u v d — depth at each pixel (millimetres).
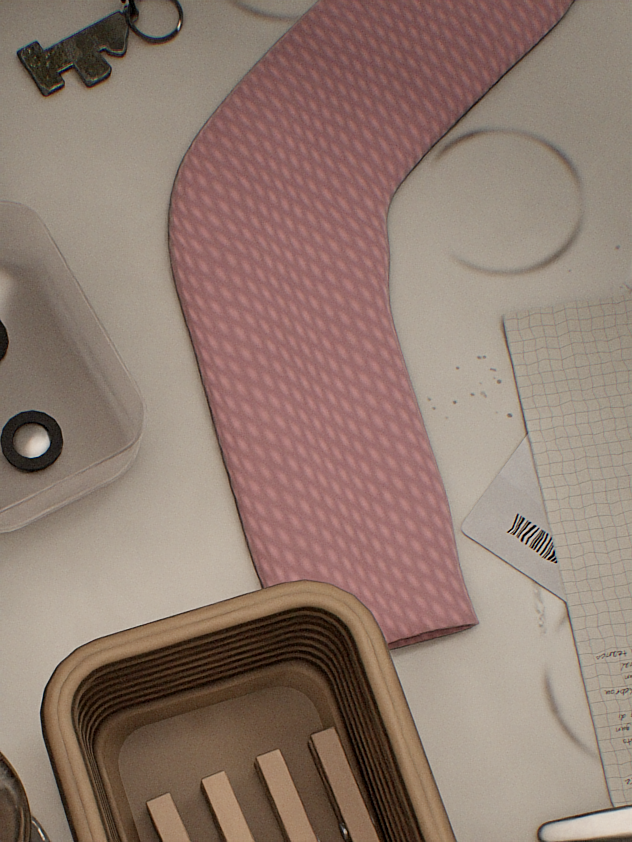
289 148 673
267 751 611
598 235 671
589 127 684
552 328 658
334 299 656
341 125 676
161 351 662
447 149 682
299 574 627
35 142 687
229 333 654
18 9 703
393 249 671
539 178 678
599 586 632
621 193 676
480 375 657
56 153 685
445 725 621
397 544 627
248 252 662
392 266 669
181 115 689
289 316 654
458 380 656
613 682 623
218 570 638
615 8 698
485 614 631
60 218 677
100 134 687
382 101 678
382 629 618
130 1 690
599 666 624
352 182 670
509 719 621
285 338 652
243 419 645
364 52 684
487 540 638
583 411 650
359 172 671
